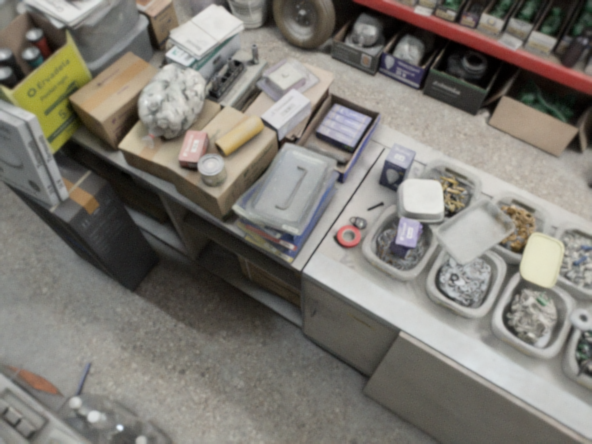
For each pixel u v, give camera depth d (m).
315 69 1.633
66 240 2.069
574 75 2.262
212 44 1.576
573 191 2.445
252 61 1.687
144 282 2.250
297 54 2.941
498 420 1.376
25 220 2.419
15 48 1.499
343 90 2.795
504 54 2.382
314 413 1.965
